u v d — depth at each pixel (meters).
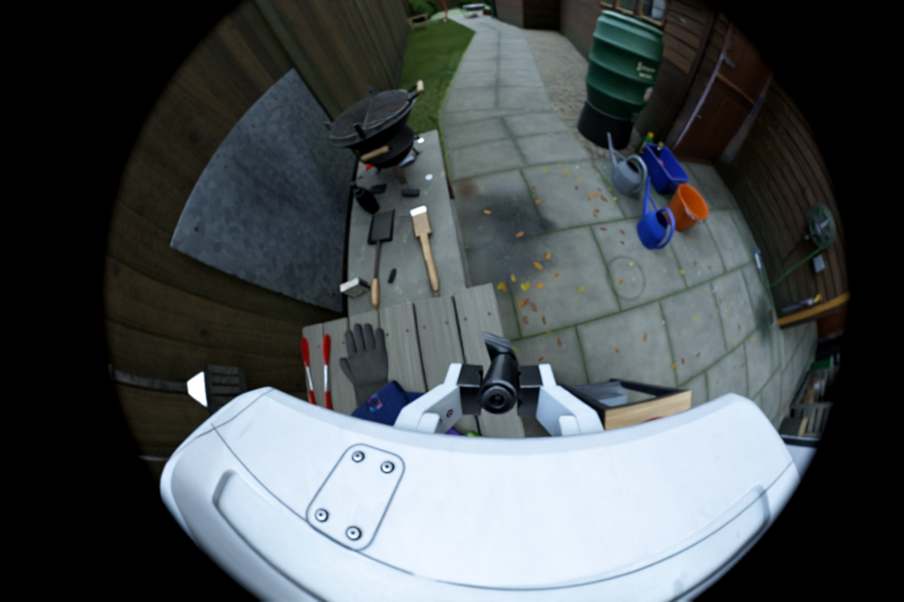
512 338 1.140
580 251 1.213
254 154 0.332
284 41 0.239
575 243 1.229
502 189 1.392
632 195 1.268
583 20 1.463
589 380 1.025
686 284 1.058
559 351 1.089
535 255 1.241
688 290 1.046
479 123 1.631
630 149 1.389
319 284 0.620
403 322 0.471
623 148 1.377
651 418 0.443
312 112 0.562
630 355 1.021
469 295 0.468
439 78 2.059
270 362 0.383
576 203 1.299
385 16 1.450
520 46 2.307
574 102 1.628
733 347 0.866
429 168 0.881
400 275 0.758
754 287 0.911
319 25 0.388
